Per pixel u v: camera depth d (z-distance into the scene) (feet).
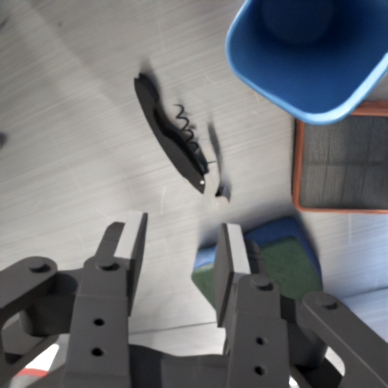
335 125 0.837
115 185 1.088
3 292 0.308
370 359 0.292
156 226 1.143
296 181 0.921
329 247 1.088
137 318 1.384
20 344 0.341
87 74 0.926
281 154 0.961
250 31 0.674
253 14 0.699
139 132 0.990
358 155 0.865
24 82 0.961
